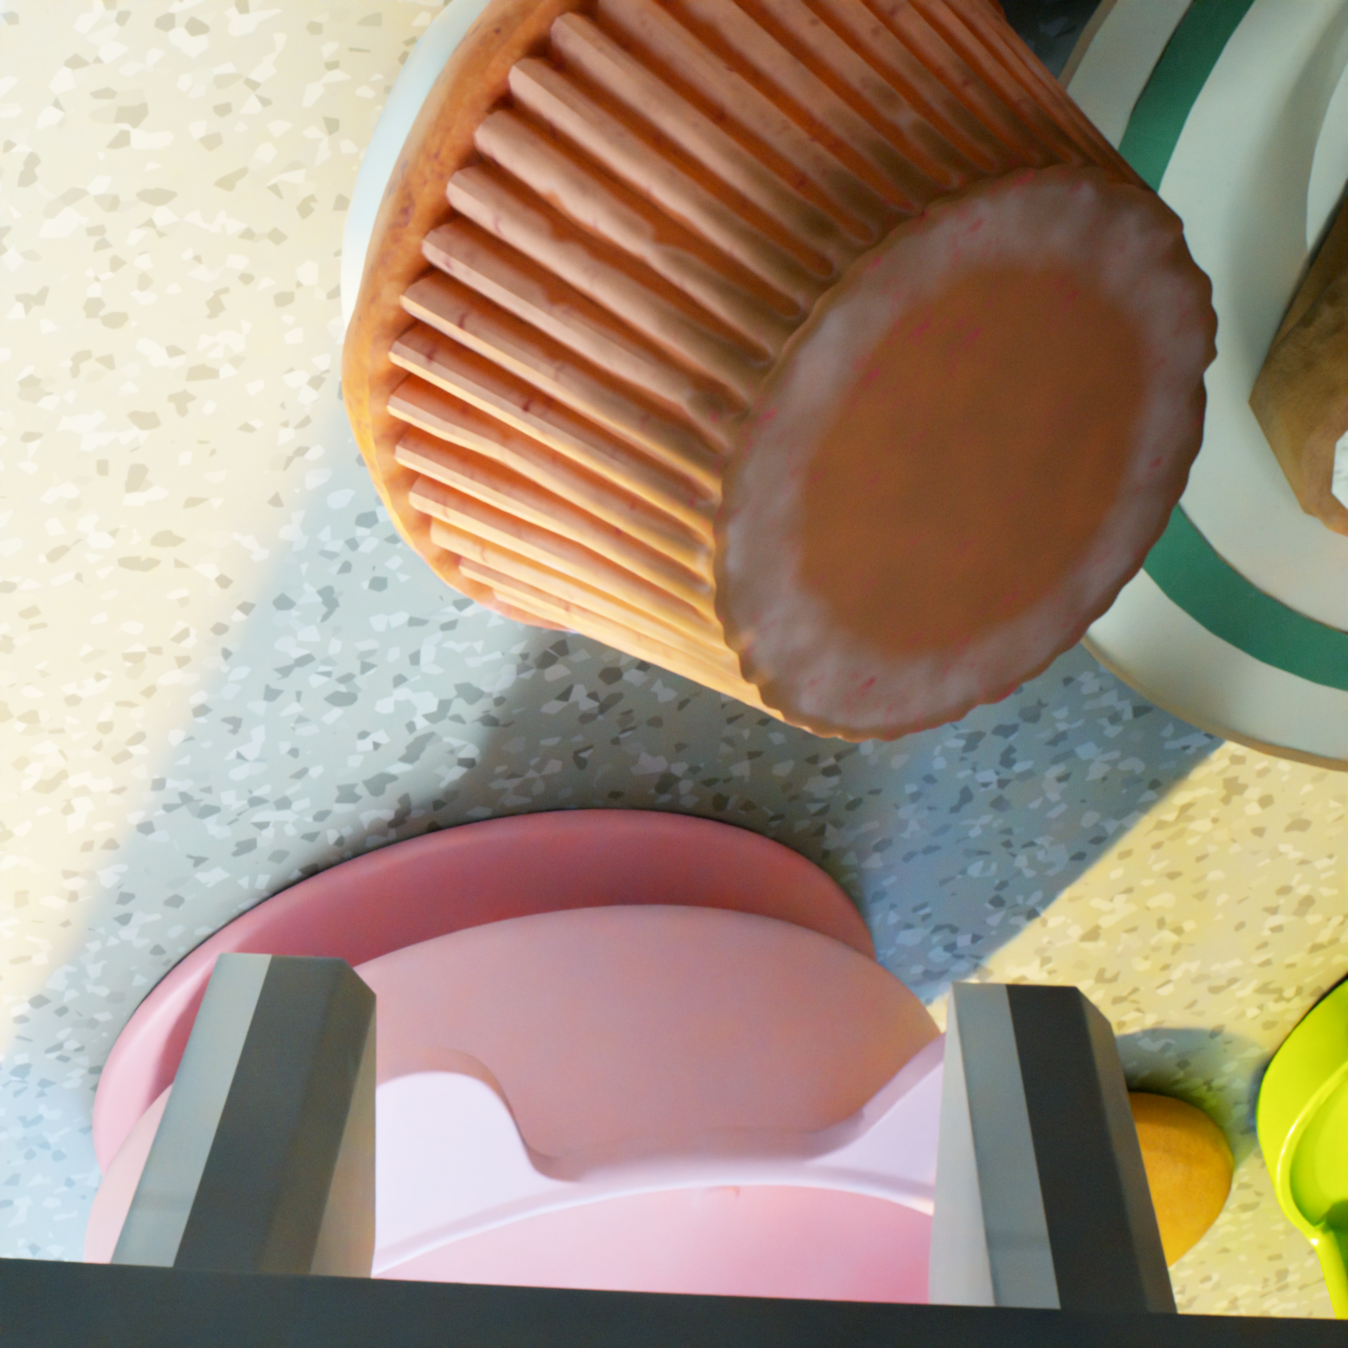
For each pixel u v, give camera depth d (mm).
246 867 475
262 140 389
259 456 423
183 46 379
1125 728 483
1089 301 331
